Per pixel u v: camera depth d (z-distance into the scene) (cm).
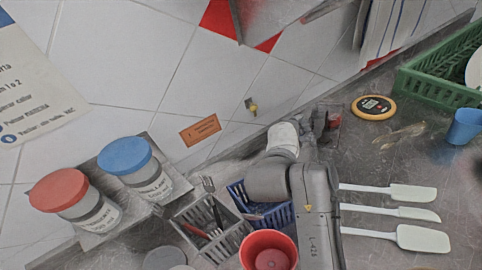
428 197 65.5
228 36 56.8
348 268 58.9
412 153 74.9
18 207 55.7
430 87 87.2
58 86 45.1
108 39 45.0
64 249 67.2
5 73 40.2
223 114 70.7
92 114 51.7
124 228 59.3
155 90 55.6
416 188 67.4
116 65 48.3
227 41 57.5
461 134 70.2
